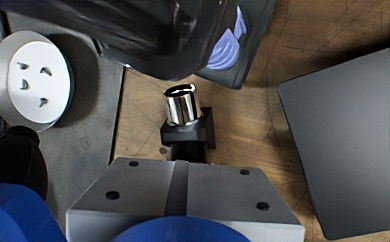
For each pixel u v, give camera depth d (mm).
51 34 307
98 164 311
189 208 119
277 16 253
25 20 313
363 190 214
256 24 229
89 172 315
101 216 109
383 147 207
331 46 245
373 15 235
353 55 242
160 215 111
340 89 210
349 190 216
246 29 210
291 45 253
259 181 160
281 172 268
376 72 203
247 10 231
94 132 307
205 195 134
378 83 203
